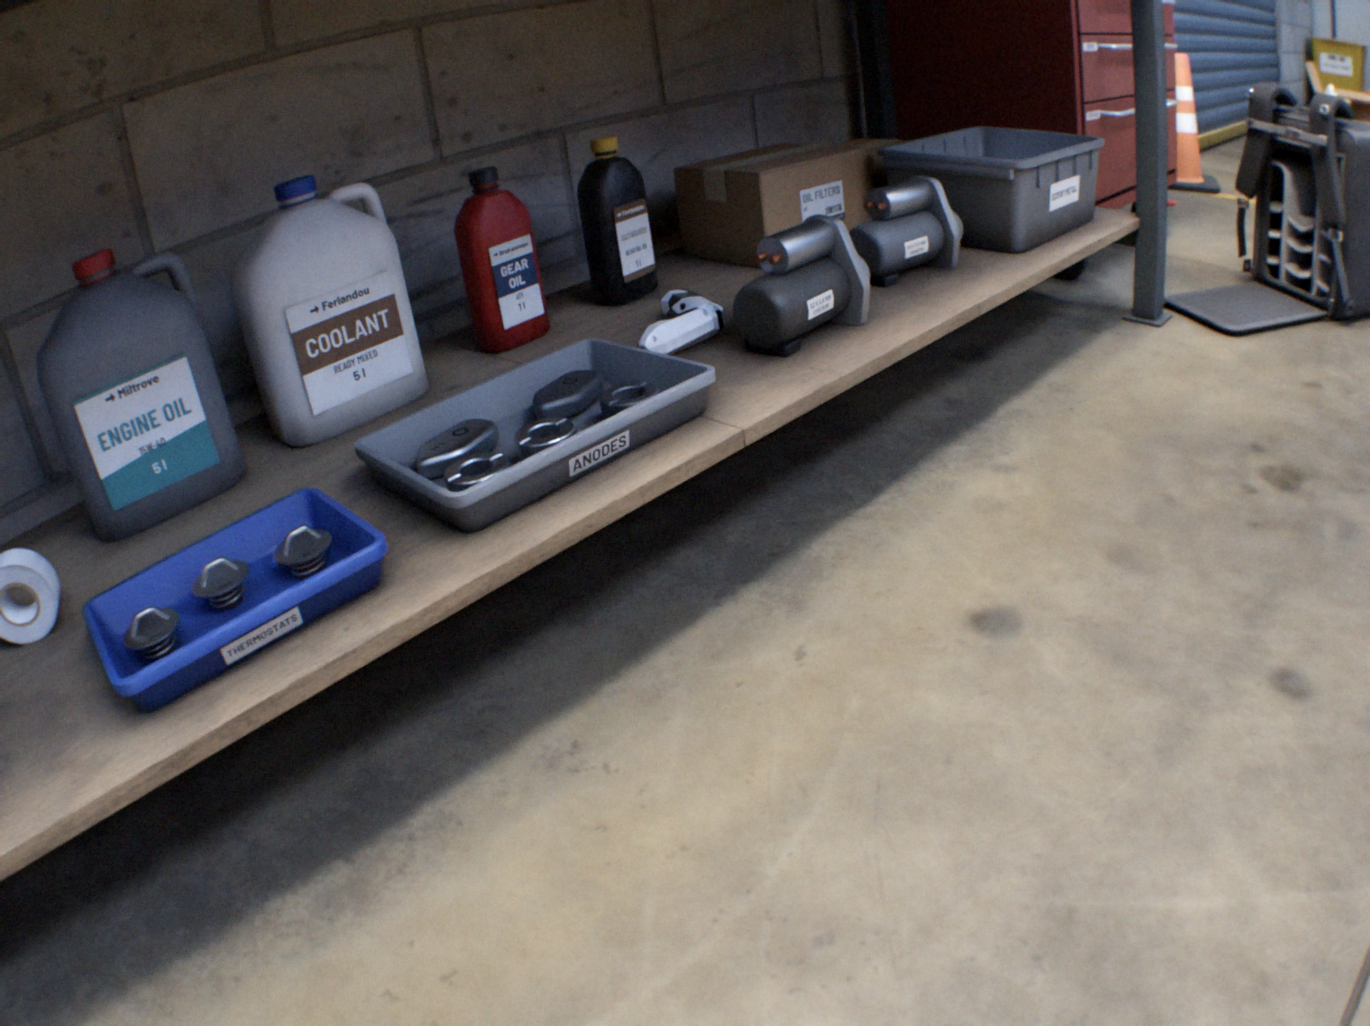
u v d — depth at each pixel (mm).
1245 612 842
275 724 882
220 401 894
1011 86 1657
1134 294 1575
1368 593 825
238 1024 564
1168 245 2042
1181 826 634
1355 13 5168
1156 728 732
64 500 996
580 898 668
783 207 1337
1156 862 611
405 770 810
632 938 630
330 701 909
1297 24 5076
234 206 1060
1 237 841
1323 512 972
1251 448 1130
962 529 1053
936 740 769
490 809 760
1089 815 666
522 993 593
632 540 1122
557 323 1253
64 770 539
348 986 600
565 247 1464
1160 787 674
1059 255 1304
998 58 1645
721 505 1169
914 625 912
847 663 876
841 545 1056
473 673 929
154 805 781
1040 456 1181
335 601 684
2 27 745
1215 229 2171
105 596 676
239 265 918
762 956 604
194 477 884
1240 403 1252
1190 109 2545
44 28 787
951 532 1050
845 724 804
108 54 862
